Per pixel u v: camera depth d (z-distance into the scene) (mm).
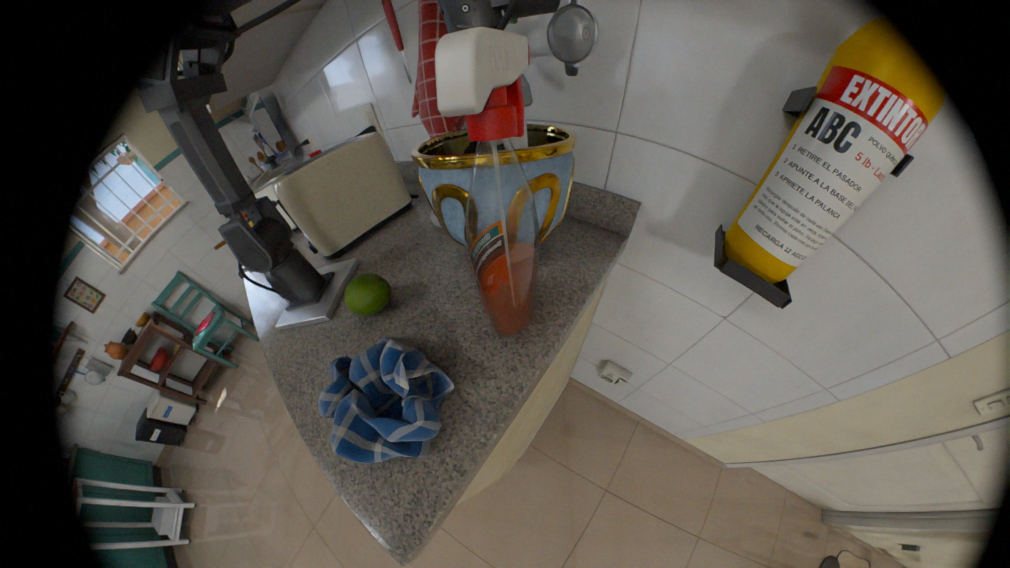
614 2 97
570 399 1143
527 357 255
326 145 560
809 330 272
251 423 980
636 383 816
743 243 198
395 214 415
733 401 553
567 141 176
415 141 418
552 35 125
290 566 618
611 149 273
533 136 250
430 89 207
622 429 1067
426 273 325
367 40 188
